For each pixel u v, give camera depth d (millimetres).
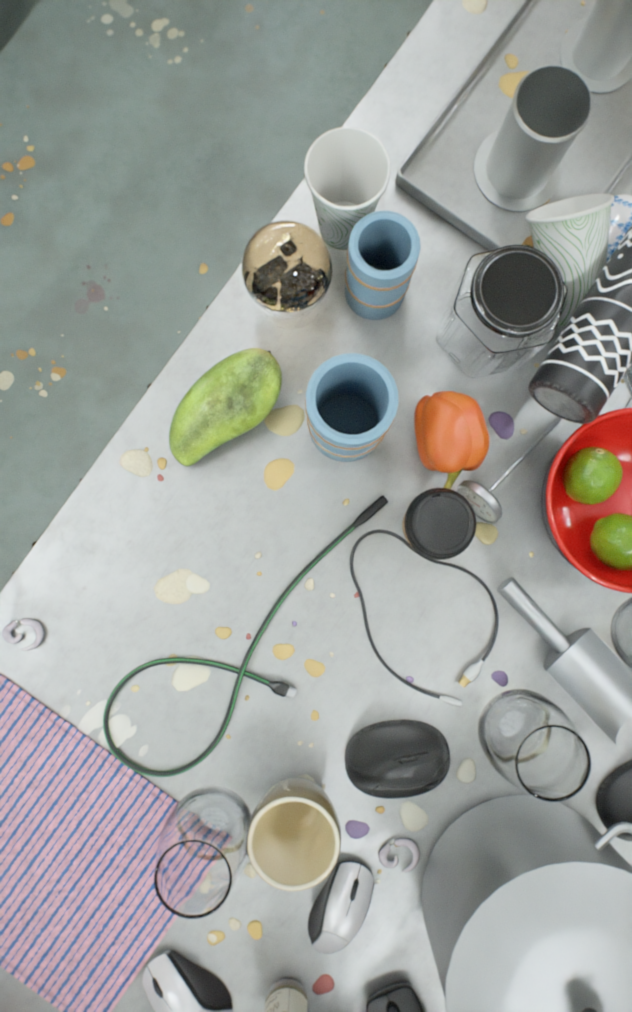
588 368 544
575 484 612
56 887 640
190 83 1572
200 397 614
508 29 676
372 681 654
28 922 638
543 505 609
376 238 604
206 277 1549
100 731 651
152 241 1553
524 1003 480
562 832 557
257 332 671
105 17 1580
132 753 650
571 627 657
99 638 656
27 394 1535
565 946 482
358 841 647
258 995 639
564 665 652
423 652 656
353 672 655
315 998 639
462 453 594
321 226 640
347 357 538
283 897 644
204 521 662
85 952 637
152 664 648
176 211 1557
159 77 1573
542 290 552
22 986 639
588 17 641
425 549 555
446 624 657
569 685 645
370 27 1580
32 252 1552
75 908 639
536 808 606
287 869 588
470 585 659
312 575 659
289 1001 607
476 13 687
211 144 1565
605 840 525
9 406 1534
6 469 1527
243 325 671
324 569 659
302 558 660
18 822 643
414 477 664
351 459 645
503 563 660
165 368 669
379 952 641
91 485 663
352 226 612
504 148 617
